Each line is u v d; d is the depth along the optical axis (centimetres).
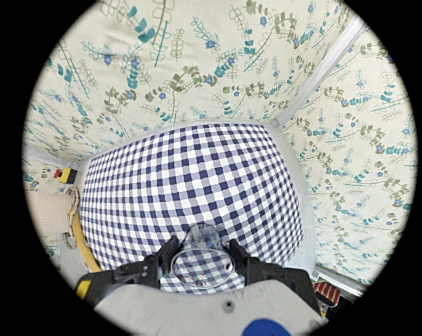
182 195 12.1
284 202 14.6
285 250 6.8
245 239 9.5
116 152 10.3
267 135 25.3
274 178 17.5
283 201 14.7
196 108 17.2
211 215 11.4
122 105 5.8
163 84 8.1
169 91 10.2
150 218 7.9
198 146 17.3
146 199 9.4
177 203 11.1
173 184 12.5
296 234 9.2
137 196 8.9
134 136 14.3
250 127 24.7
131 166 10.9
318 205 11.9
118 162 9.6
